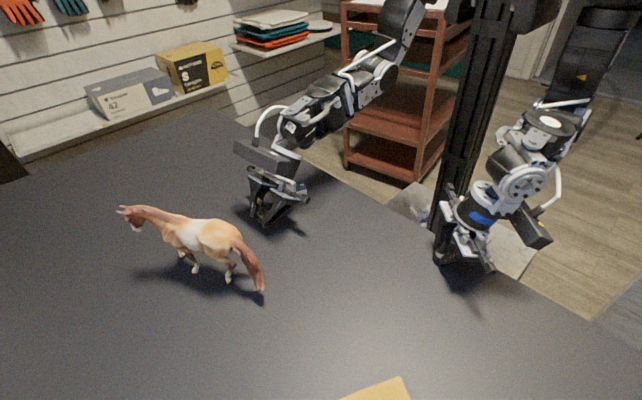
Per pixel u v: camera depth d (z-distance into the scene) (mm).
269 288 532
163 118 1846
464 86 635
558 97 525
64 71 1443
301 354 448
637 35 3803
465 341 451
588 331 453
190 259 536
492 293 505
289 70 2331
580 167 1948
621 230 1559
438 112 1815
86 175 808
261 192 630
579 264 1423
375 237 605
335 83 589
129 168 823
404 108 1873
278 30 1781
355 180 1957
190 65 1594
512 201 411
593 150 2075
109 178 793
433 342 452
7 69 1313
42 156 1533
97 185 774
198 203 705
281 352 452
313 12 2265
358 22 1408
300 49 2317
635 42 3618
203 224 477
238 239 471
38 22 1316
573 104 515
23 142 1350
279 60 2231
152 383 429
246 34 1936
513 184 387
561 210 1681
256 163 541
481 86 613
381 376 422
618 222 1599
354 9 1380
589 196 1751
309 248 593
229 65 1987
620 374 410
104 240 633
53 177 808
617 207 1678
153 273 567
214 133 941
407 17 591
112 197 736
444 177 789
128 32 1546
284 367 436
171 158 849
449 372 422
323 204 683
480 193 439
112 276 566
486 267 435
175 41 1710
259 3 1945
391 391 339
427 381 415
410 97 1982
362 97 622
